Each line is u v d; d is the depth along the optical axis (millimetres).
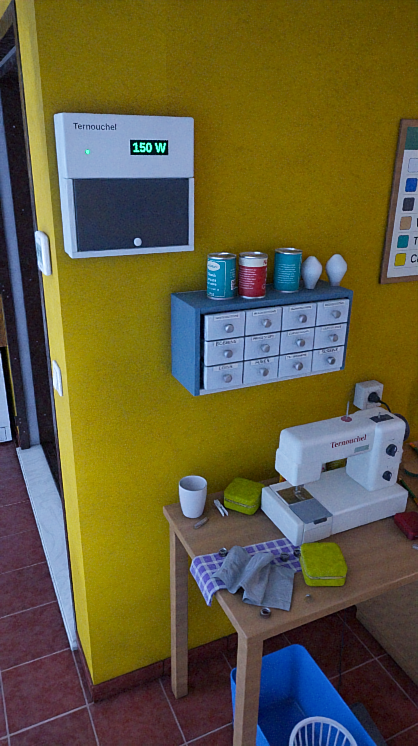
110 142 1197
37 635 2133
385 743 1734
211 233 1464
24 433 3322
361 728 1562
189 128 1258
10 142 2765
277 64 1380
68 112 1219
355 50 1455
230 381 1411
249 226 1504
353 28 1432
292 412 1807
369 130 1558
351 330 1790
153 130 1226
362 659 2056
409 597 1926
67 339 1399
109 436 1549
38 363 3223
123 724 1812
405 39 1506
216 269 1389
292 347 1484
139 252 1310
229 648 2075
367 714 1799
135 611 1821
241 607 1296
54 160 1241
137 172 1243
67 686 1935
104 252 1275
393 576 1398
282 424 1807
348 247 1669
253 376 1463
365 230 1674
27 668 1998
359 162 1581
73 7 1154
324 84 1452
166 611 1881
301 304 1456
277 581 1370
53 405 1722
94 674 1843
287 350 1481
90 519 1620
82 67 1200
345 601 1323
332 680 1973
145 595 1815
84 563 1666
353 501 1564
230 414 1702
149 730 1795
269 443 1812
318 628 2185
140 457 1618
